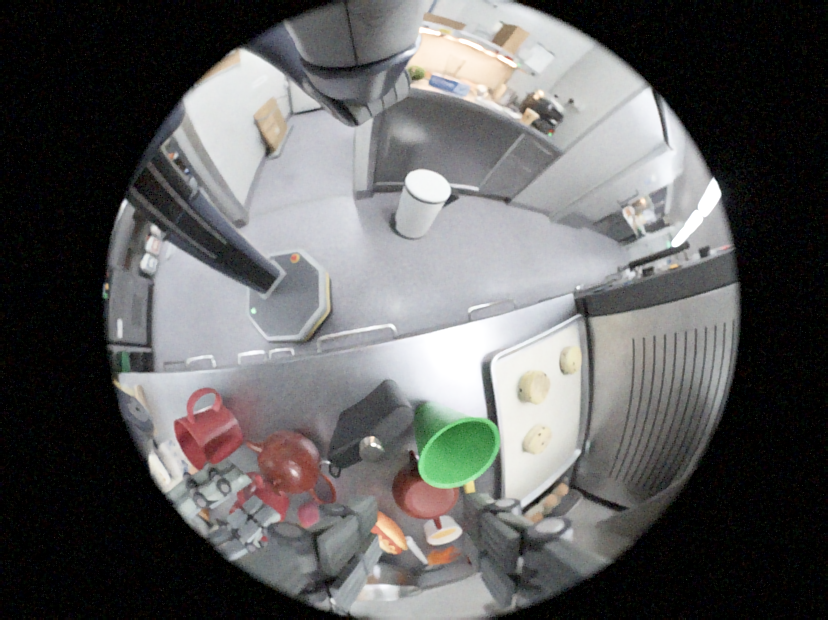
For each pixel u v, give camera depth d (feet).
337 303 3.459
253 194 3.061
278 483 0.283
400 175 3.547
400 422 0.420
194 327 2.136
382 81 0.183
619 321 0.847
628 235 8.975
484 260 4.626
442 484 0.391
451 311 4.111
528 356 0.948
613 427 0.763
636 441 0.467
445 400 0.782
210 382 0.444
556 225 6.333
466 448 0.550
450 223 4.530
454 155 3.180
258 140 2.338
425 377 0.776
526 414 0.890
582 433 1.018
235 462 0.375
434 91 1.476
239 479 0.166
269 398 0.560
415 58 1.306
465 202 4.844
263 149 2.821
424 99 1.655
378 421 0.413
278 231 3.253
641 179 1.955
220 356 2.383
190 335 2.039
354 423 0.480
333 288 3.479
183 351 1.835
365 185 3.531
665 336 0.436
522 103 2.014
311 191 3.613
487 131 2.457
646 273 0.663
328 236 3.599
